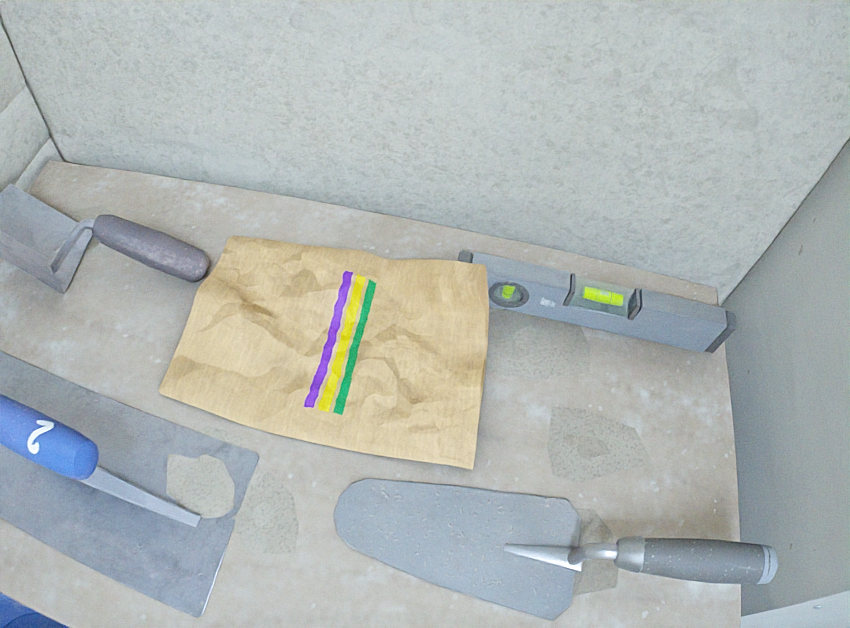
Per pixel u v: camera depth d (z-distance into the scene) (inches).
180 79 18.46
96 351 16.33
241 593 13.11
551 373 17.21
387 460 15.40
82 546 13.13
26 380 15.48
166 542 13.53
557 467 15.60
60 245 17.83
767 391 17.89
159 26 16.62
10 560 12.57
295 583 13.40
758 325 19.32
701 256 20.80
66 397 15.36
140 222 19.22
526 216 21.18
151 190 20.09
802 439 15.23
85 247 18.30
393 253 19.26
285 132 19.89
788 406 16.40
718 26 13.26
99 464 14.41
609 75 15.51
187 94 19.01
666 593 13.78
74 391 15.49
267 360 16.60
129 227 16.69
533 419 16.38
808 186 16.68
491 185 20.24
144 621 12.38
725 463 15.96
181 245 17.22
